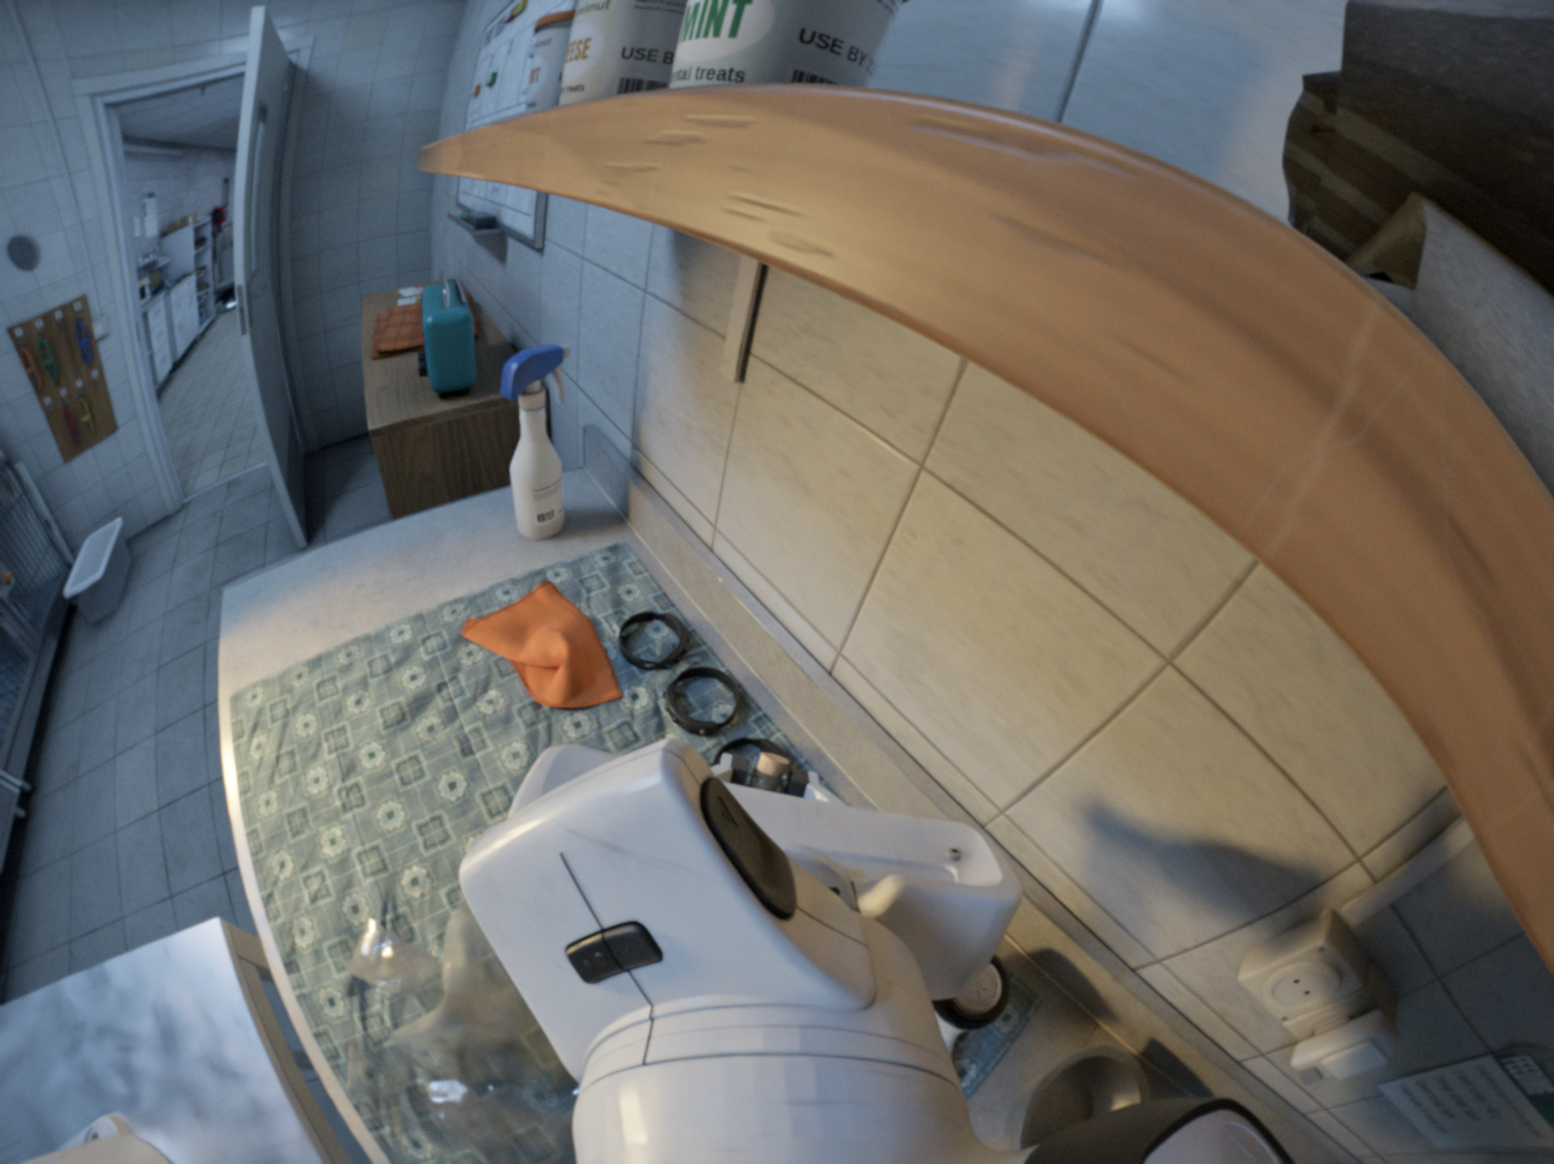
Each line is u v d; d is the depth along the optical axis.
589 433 0.691
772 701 0.533
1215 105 0.125
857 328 0.336
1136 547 0.250
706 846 0.085
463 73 0.924
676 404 0.535
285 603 0.423
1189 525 0.225
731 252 0.397
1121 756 0.291
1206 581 0.225
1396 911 0.133
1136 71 0.143
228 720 0.302
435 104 1.231
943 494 0.334
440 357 0.674
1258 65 0.091
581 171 0.074
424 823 0.338
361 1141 0.109
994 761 0.374
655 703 0.494
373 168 1.247
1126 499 0.247
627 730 0.462
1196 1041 0.257
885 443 0.355
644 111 0.056
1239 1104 0.050
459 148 0.142
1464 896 0.083
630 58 0.162
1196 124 0.139
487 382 0.802
